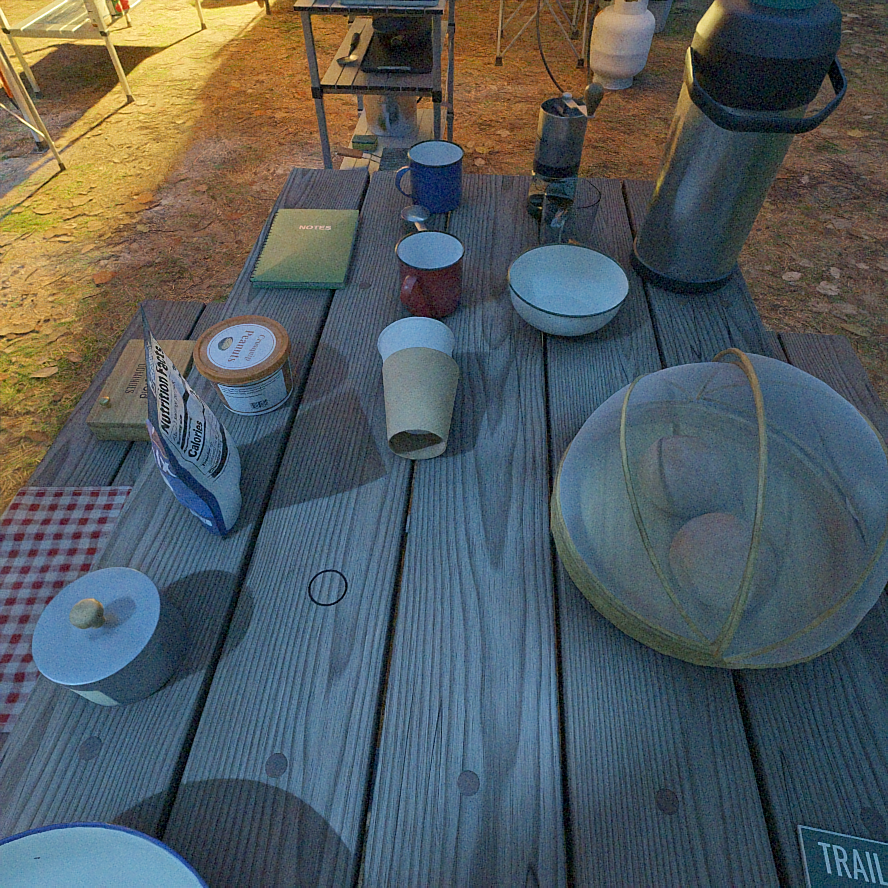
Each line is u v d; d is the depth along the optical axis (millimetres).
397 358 603
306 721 453
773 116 611
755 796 421
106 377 1127
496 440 631
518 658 484
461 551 546
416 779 428
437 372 594
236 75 3233
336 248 840
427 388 582
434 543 551
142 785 426
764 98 595
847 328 1882
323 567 536
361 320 757
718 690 468
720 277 777
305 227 875
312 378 690
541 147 835
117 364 1077
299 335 739
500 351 720
